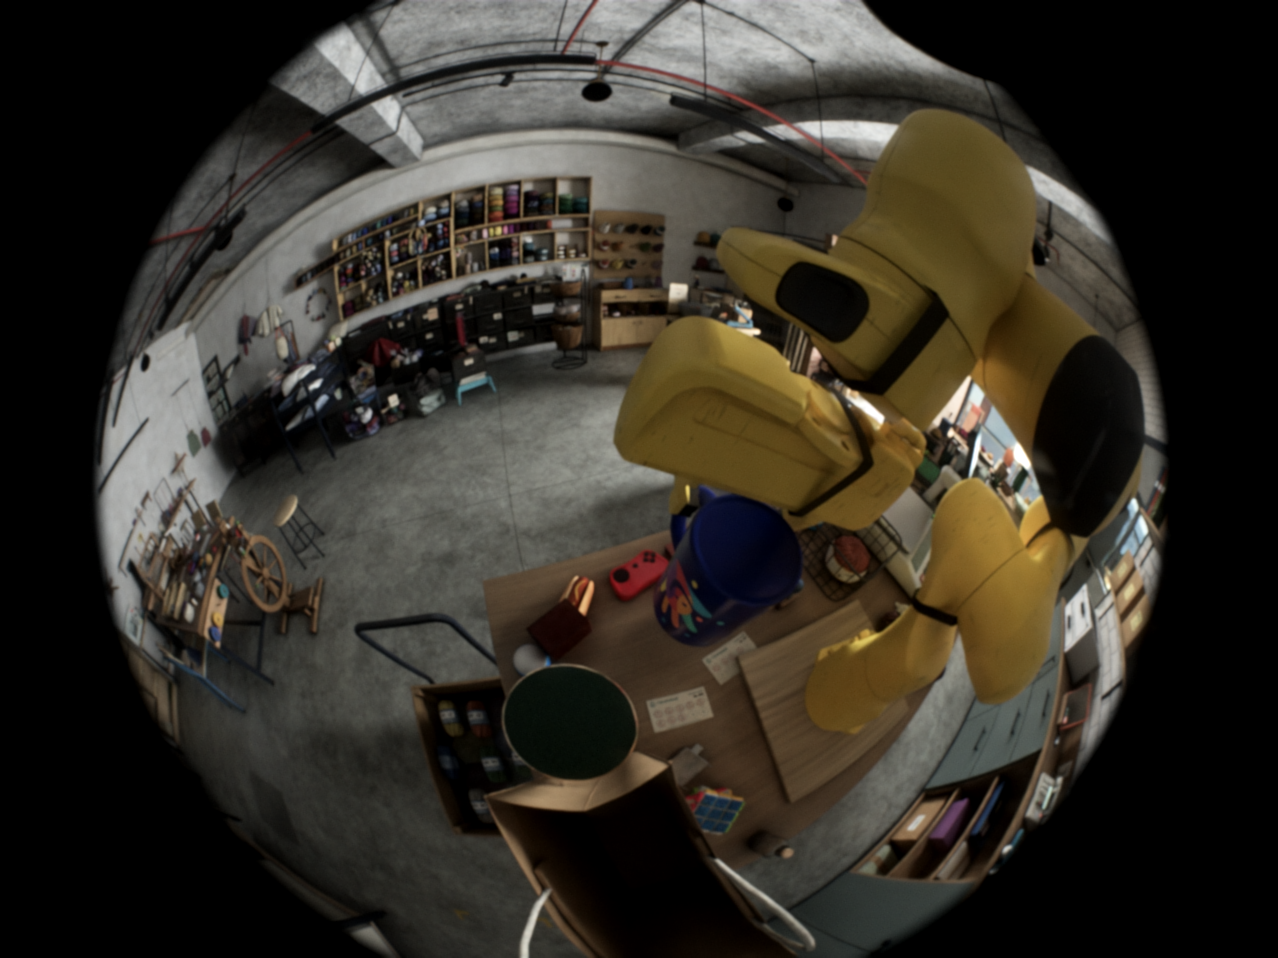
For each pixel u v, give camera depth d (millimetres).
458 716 678
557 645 367
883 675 214
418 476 2022
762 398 110
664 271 3820
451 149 1387
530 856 62
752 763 280
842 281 64
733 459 151
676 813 160
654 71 526
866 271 68
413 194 1731
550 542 1676
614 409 2777
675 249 3624
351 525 1587
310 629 886
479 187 2053
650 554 559
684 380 113
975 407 1738
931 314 52
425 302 2686
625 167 2532
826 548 587
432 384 2713
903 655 193
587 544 1681
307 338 2041
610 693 221
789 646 418
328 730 507
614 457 2257
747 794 237
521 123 1508
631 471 2149
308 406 1946
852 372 98
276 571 1072
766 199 3268
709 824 176
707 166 2715
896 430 132
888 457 133
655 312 3900
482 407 2797
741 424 137
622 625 471
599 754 179
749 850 147
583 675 229
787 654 408
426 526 1679
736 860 134
